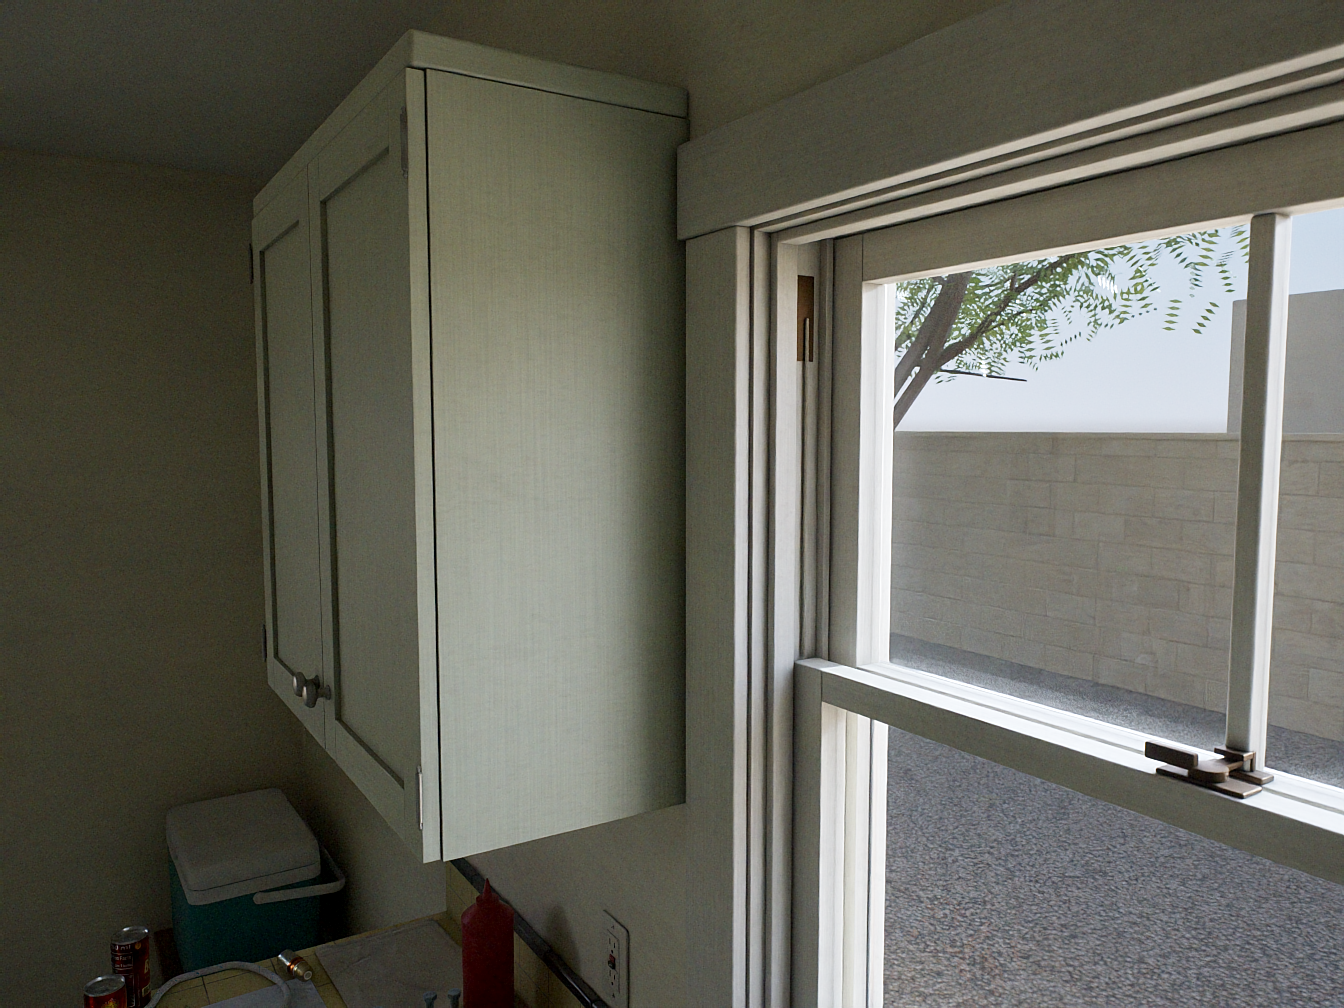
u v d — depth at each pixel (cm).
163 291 271.2
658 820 122.7
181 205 272.0
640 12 117.7
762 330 102.4
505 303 99.7
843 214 92.7
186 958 249.2
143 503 272.2
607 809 110.3
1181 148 66.7
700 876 111.4
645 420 109.4
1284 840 64.5
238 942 240.9
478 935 146.9
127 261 266.1
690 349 108.3
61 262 258.1
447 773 99.9
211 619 283.5
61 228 257.6
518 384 101.0
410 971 167.4
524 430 101.8
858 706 98.4
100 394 264.9
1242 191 69.5
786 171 92.5
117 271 265.0
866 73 83.1
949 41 75.5
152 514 273.6
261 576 290.0
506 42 150.9
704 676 108.9
